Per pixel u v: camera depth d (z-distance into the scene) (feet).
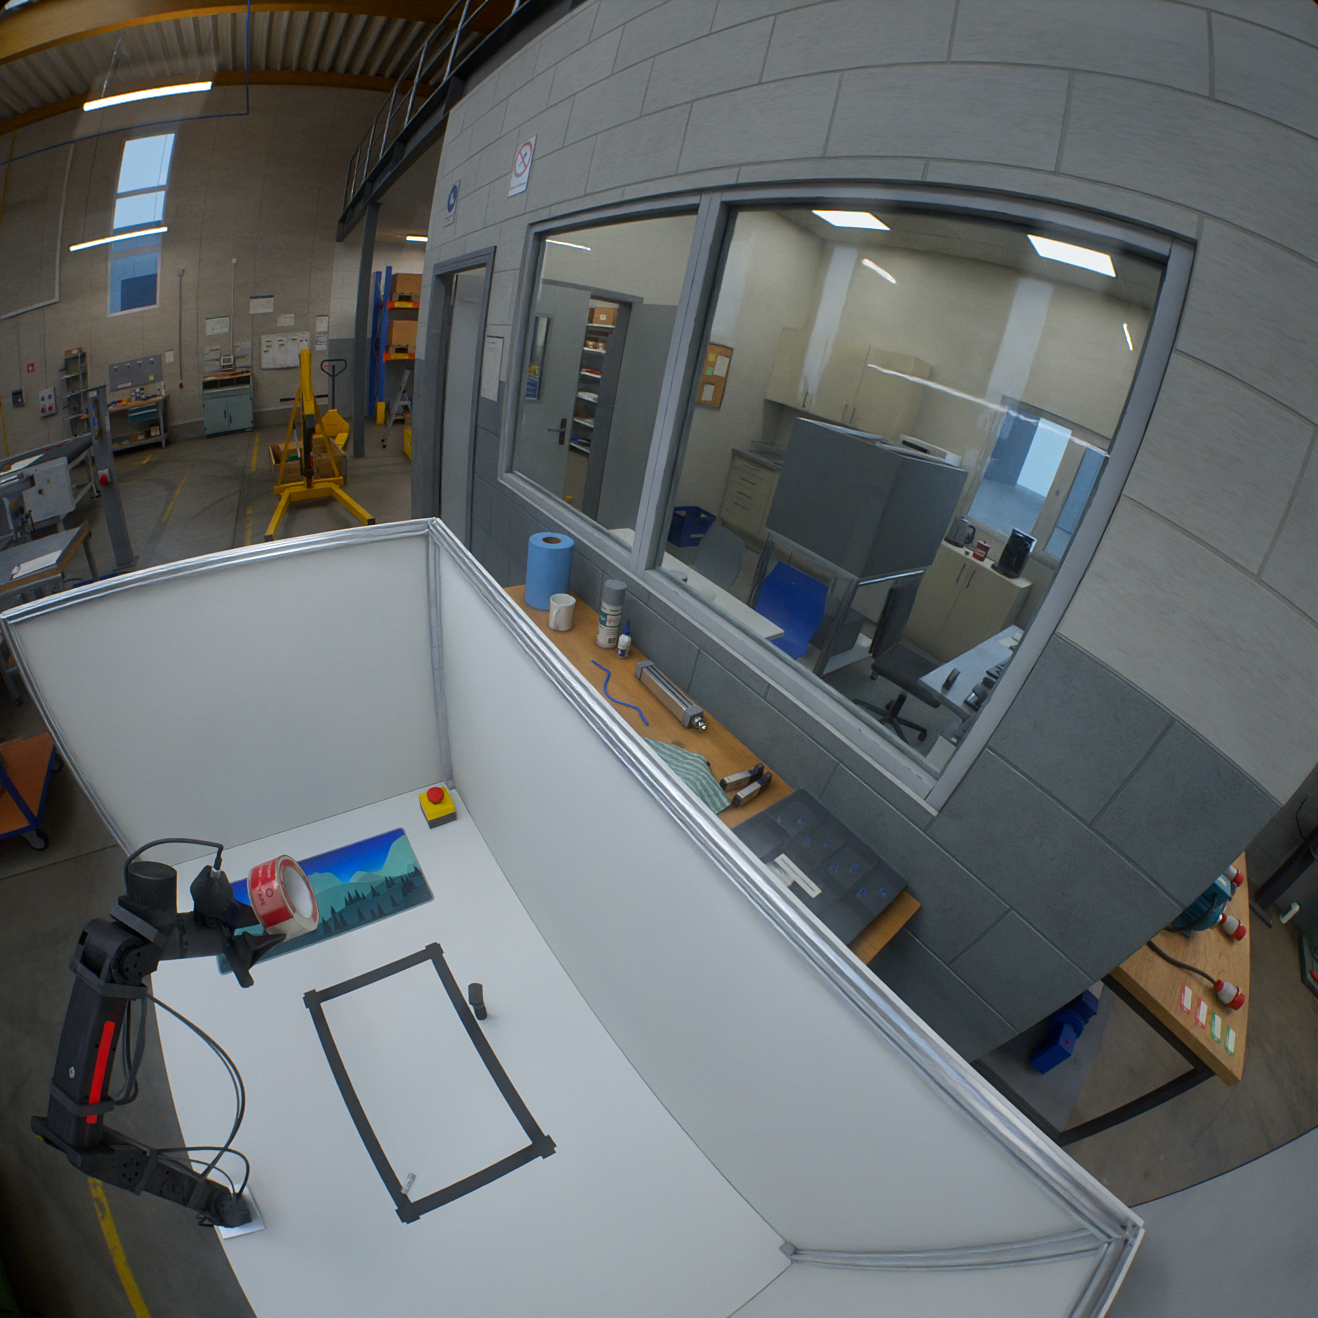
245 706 2.690
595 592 5.929
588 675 4.881
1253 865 7.693
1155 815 2.052
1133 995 2.829
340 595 2.774
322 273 20.513
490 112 5.340
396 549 2.855
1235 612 1.573
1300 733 1.345
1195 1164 2.859
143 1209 1.654
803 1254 1.662
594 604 6.006
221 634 2.380
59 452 9.402
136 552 10.309
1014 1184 0.795
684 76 2.835
